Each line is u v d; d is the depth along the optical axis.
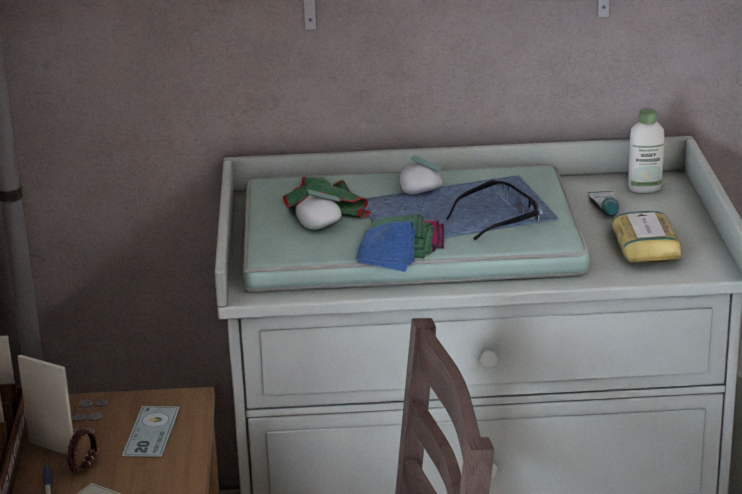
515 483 3.133
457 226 3.071
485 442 2.390
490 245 3.006
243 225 3.227
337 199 3.090
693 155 3.319
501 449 3.099
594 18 3.300
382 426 3.063
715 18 3.315
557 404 3.069
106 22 3.244
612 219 3.136
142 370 3.582
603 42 3.323
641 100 3.381
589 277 2.993
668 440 3.112
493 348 3.005
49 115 3.320
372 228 3.026
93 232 3.435
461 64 3.325
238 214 3.273
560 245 2.999
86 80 3.293
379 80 3.329
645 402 3.078
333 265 2.956
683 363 3.042
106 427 2.826
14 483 2.681
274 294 2.964
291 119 3.354
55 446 2.757
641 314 2.993
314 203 3.073
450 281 2.983
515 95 3.360
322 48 3.293
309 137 3.373
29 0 3.216
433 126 3.379
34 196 3.393
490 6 3.276
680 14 3.307
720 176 3.465
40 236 3.432
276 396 3.026
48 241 3.438
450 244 3.014
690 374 3.058
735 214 3.051
